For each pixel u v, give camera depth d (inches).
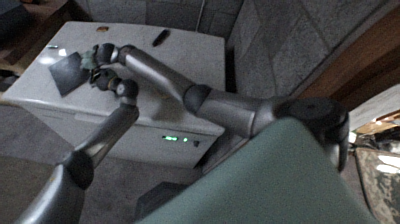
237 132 14.52
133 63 20.21
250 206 4.23
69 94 26.14
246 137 13.55
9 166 43.99
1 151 45.44
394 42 8.48
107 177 51.18
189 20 45.20
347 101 13.17
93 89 27.63
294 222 4.21
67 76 27.06
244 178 4.58
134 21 45.04
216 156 44.12
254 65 28.91
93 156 15.65
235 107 14.40
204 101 19.03
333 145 7.28
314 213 4.42
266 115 11.10
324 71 14.39
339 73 12.49
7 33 26.73
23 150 46.84
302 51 16.30
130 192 51.00
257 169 4.74
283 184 4.67
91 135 16.53
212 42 38.60
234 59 41.03
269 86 23.04
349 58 11.39
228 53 47.81
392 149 84.52
